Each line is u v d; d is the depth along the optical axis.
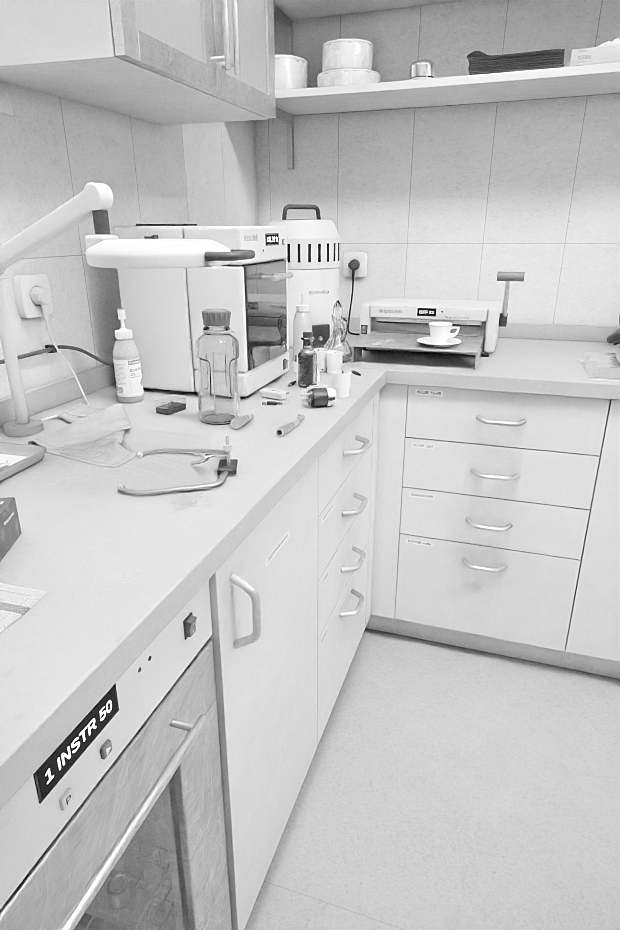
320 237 1.829
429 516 1.793
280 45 2.032
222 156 1.948
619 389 1.495
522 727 1.670
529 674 1.865
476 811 1.435
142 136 1.547
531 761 1.566
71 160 1.323
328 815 1.425
